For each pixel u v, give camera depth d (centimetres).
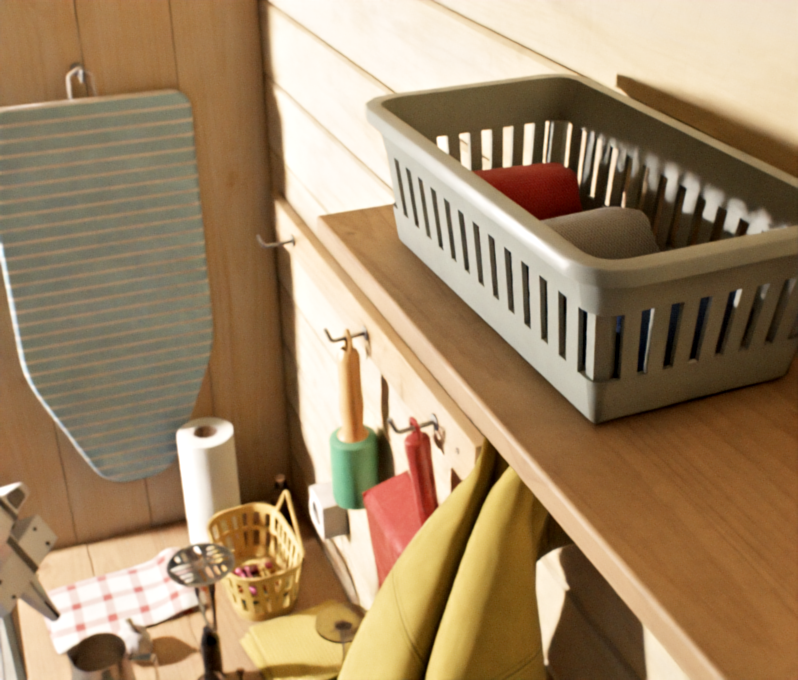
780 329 57.8
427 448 121.0
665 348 55.2
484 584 91.1
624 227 66.0
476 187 59.2
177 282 175.1
